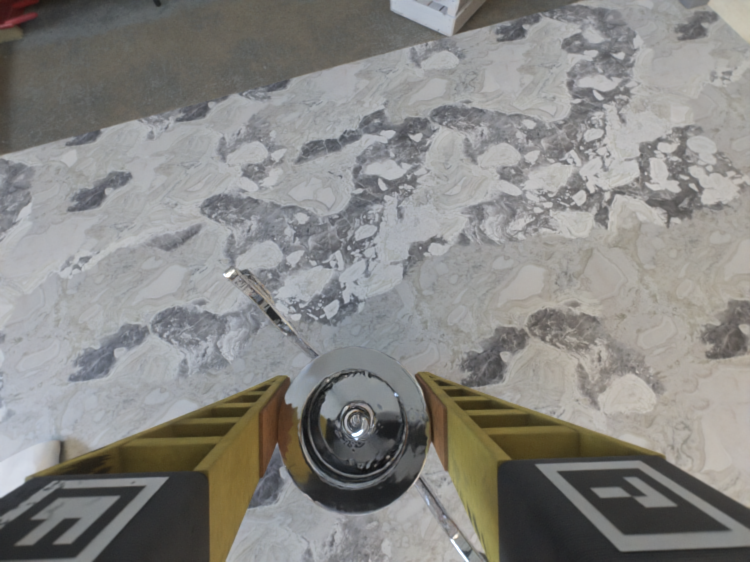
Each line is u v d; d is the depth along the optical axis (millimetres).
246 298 308
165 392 283
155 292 314
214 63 1464
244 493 75
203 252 327
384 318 296
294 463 98
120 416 278
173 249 329
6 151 1344
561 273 303
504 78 386
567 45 400
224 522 63
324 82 397
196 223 338
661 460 57
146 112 1382
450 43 410
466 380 275
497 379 275
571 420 262
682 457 250
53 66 1503
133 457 67
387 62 403
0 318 312
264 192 347
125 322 306
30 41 1569
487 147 354
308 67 1430
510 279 303
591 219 320
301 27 1518
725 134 347
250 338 295
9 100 1442
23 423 279
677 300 290
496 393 271
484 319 292
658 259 304
